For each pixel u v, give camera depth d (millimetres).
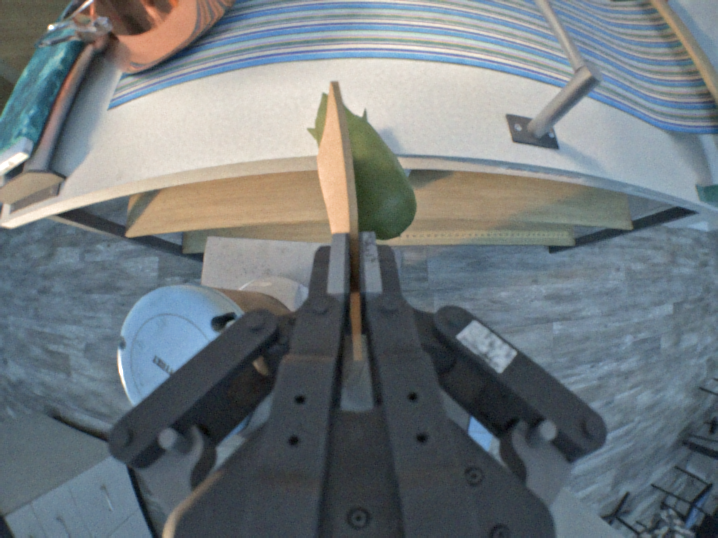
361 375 136
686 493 949
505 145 265
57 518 388
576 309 1111
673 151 278
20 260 1094
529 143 262
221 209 622
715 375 1068
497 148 264
